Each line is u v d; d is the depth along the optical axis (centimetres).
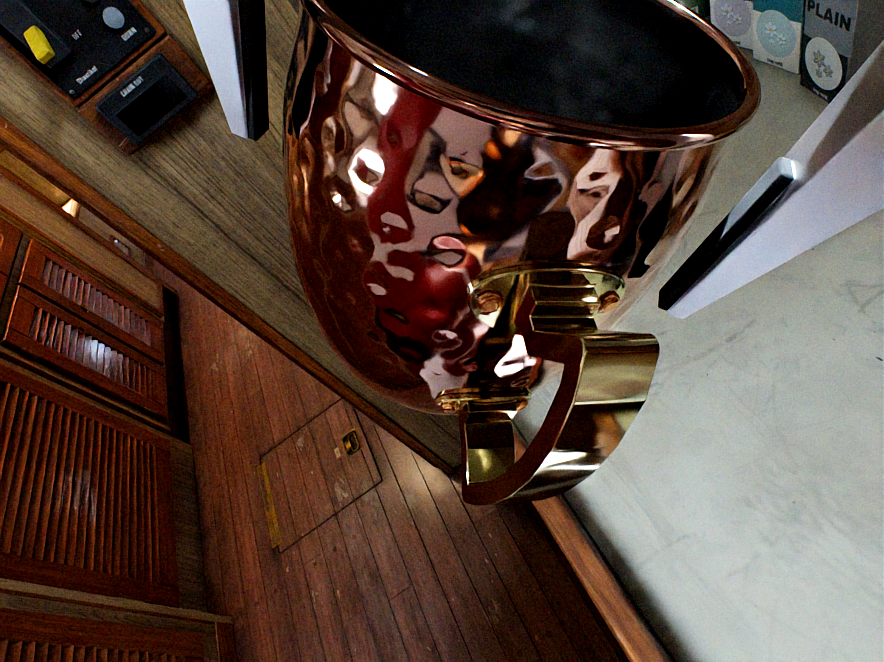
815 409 33.5
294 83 9.3
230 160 69.1
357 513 147.7
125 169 64.9
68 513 132.3
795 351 35.8
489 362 10.6
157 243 71.3
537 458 8.4
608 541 34.9
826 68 43.2
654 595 32.1
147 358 205.1
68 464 142.4
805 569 29.5
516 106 6.9
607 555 34.5
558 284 8.7
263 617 143.8
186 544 162.6
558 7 13.2
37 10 51.4
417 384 11.8
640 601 32.3
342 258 9.8
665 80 12.4
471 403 11.9
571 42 13.8
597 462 8.6
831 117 7.2
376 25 12.9
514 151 7.4
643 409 38.5
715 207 44.8
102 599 118.5
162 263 76.5
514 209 7.9
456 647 117.3
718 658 29.2
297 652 133.9
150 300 234.5
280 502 162.6
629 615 29.2
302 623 137.5
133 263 241.1
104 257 224.1
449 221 8.2
